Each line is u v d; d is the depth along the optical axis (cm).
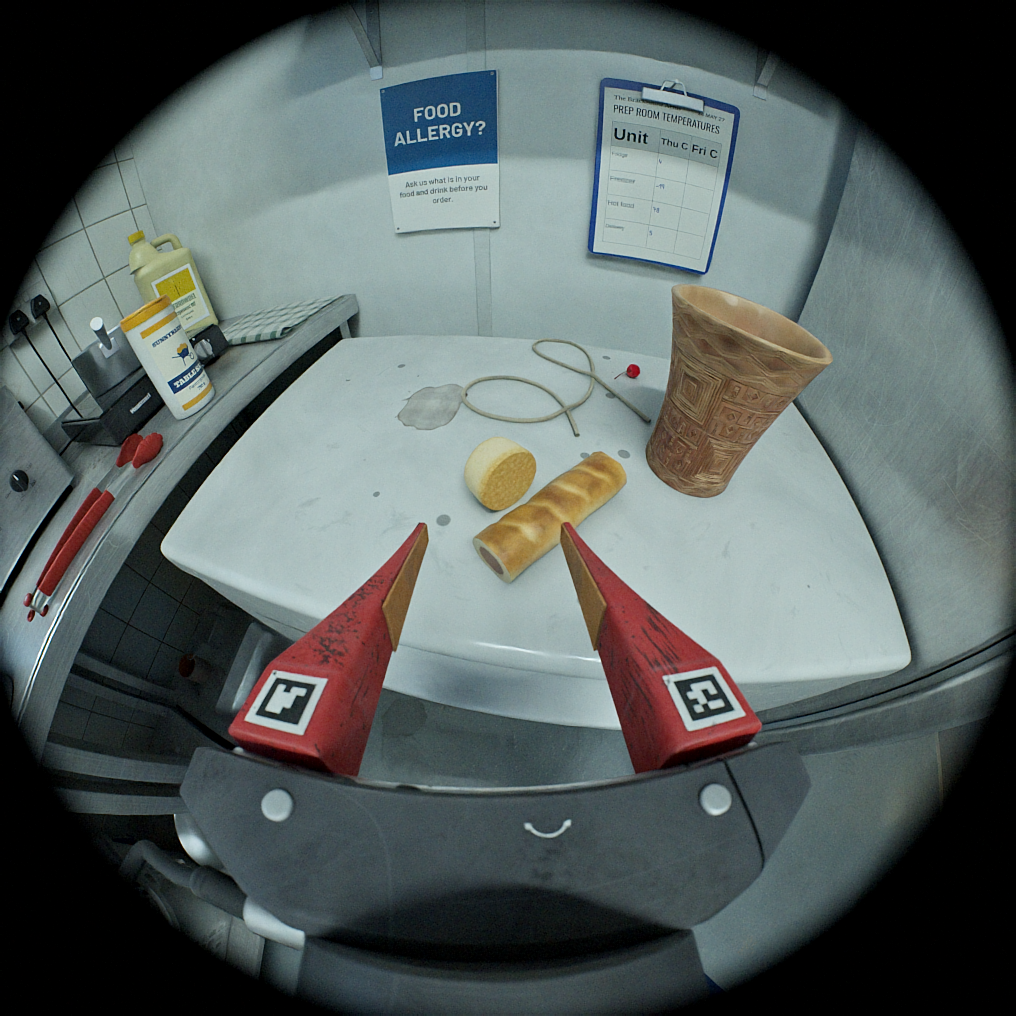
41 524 21.4
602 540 26.8
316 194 43.1
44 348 25.5
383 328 68.4
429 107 30.1
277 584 24.1
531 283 56.2
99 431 27.6
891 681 19.0
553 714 20.2
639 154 32.0
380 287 60.3
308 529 27.6
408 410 38.5
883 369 24.0
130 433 31.1
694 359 20.8
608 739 82.5
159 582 70.2
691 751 5.3
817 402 38.4
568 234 47.3
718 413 22.0
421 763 78.7
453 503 29.4
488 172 39.5
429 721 86.8
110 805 14.4
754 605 22.4
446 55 22.4
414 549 14.2
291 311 56.2
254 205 43.2
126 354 31.9
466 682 21.7
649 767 6.0
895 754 55.2
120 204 28.0
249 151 32.8
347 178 41.0
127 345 31.5
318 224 48.5
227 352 47.0
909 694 16.1
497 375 42.3
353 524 28.0
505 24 17.4
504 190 42.5
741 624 21.5
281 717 5.4
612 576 11.7
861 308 25.7
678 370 23.4
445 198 43.9
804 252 35.7
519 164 38.3
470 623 22.6
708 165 30.0
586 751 80.7
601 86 24.1
